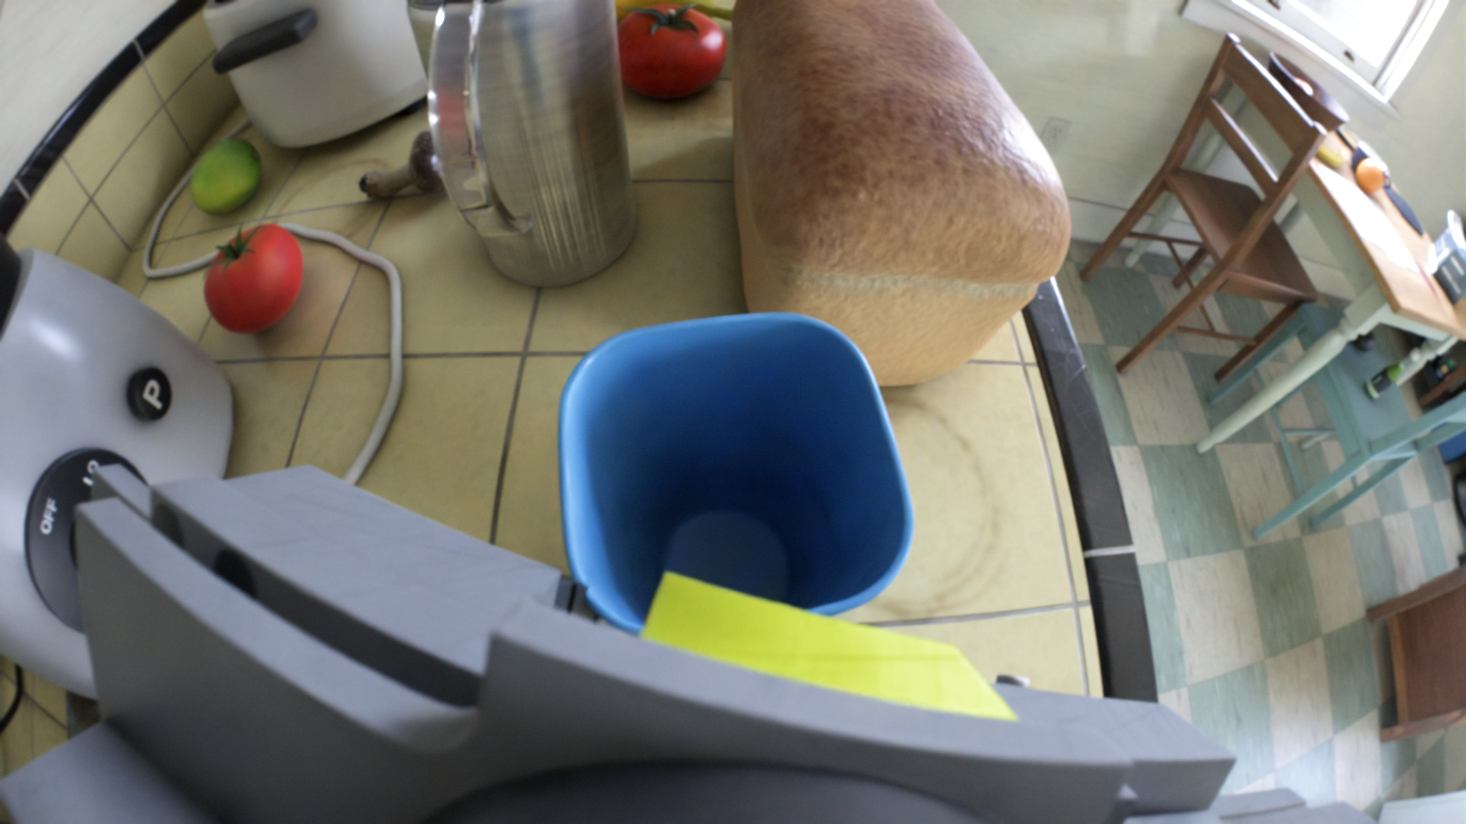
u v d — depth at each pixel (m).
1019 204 0.150
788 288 0.175
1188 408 1.376
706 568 0.194
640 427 0.146
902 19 0.183
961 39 0.192
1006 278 0.171
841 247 0.157
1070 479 0.224
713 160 0.297
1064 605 0.199
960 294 0.181
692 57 0.293
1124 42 1.042
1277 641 1.066
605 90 0.186
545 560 0.193
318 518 0.054
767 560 0.197
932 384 0.240
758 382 0.143
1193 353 1.476
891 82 0.156
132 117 0.215
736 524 0.203
